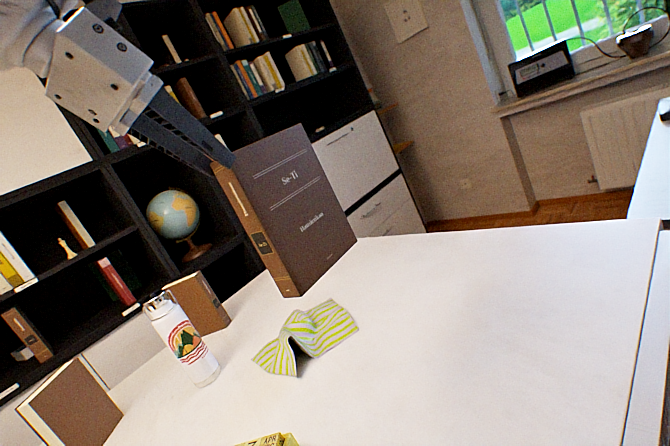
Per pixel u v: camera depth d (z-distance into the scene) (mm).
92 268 1547
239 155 444
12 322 1160
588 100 2204
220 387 864
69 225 1470
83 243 1474
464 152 2746
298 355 839
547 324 591
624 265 631
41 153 1240
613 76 1950
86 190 1618
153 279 1641
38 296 1474
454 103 2604
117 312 1371
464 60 2410
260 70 1907
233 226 1676
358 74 2325
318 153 2036
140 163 1769
